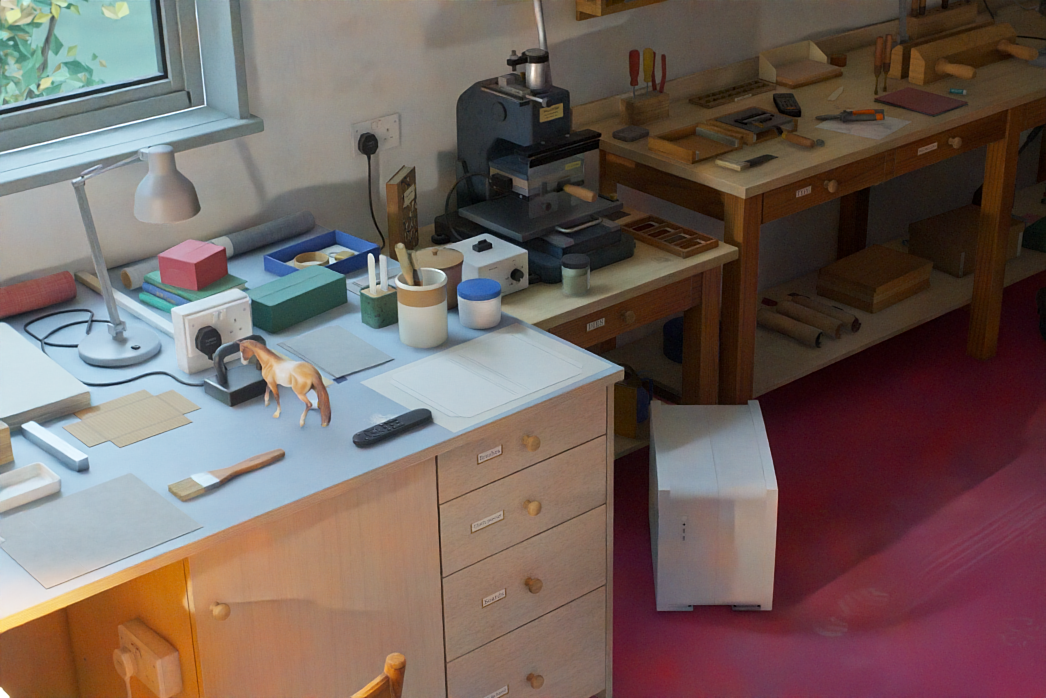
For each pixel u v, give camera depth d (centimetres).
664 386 488.1
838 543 446.6
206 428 328.3
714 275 443.3
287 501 302.8
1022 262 565.4
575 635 371.5
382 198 449.1
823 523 455.7
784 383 489.8
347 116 433.4
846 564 437.4
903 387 527.9
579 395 343.4
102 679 345.6
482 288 367.4
